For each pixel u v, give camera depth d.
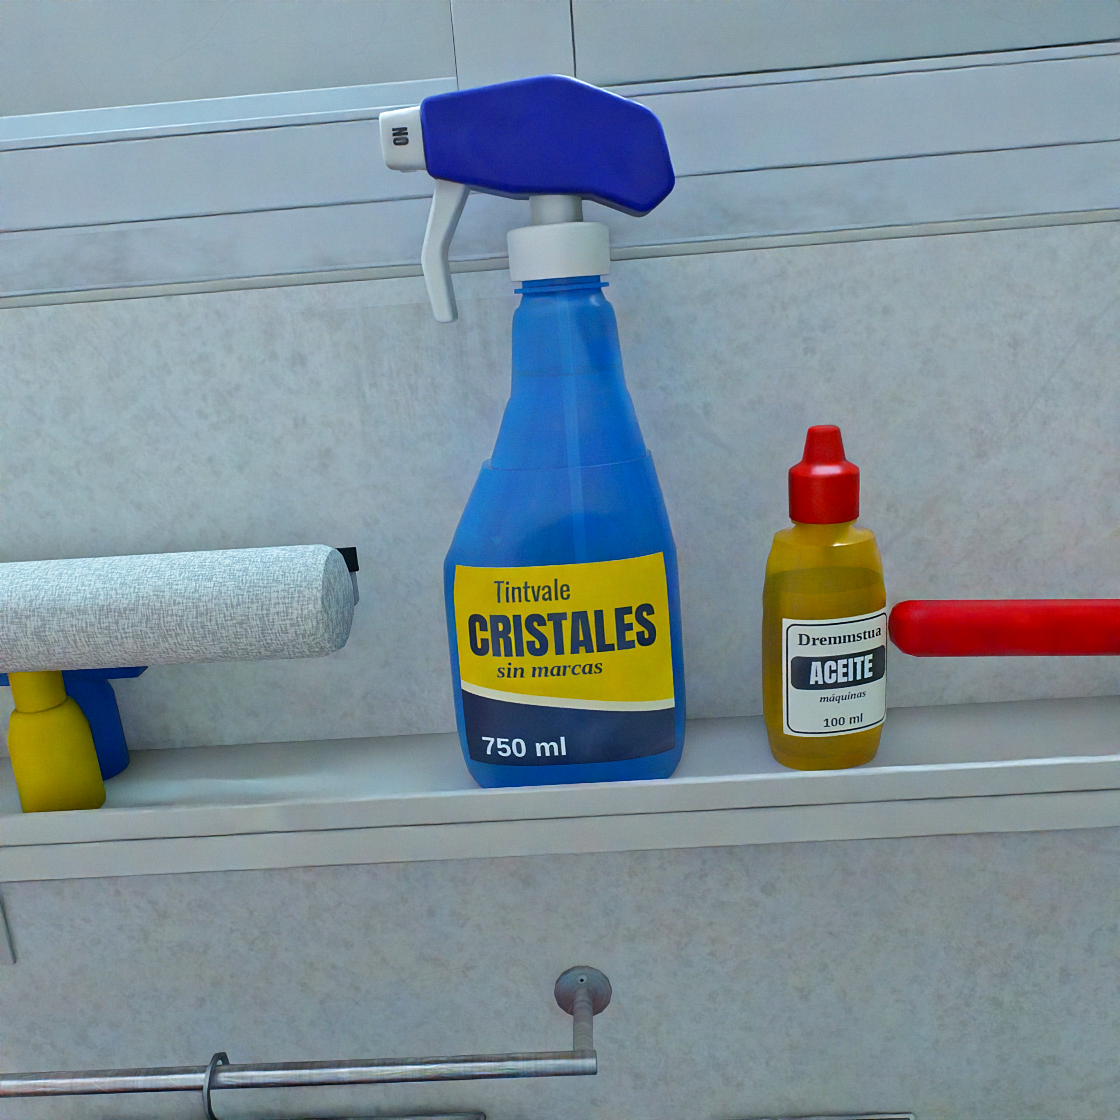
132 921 0.458
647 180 0.313
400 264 0.384
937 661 0.411
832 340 0.376
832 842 0.436
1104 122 0.362
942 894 0.441
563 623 0.340
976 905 0.442
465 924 0.453
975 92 0.360
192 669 0.422
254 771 0.402
